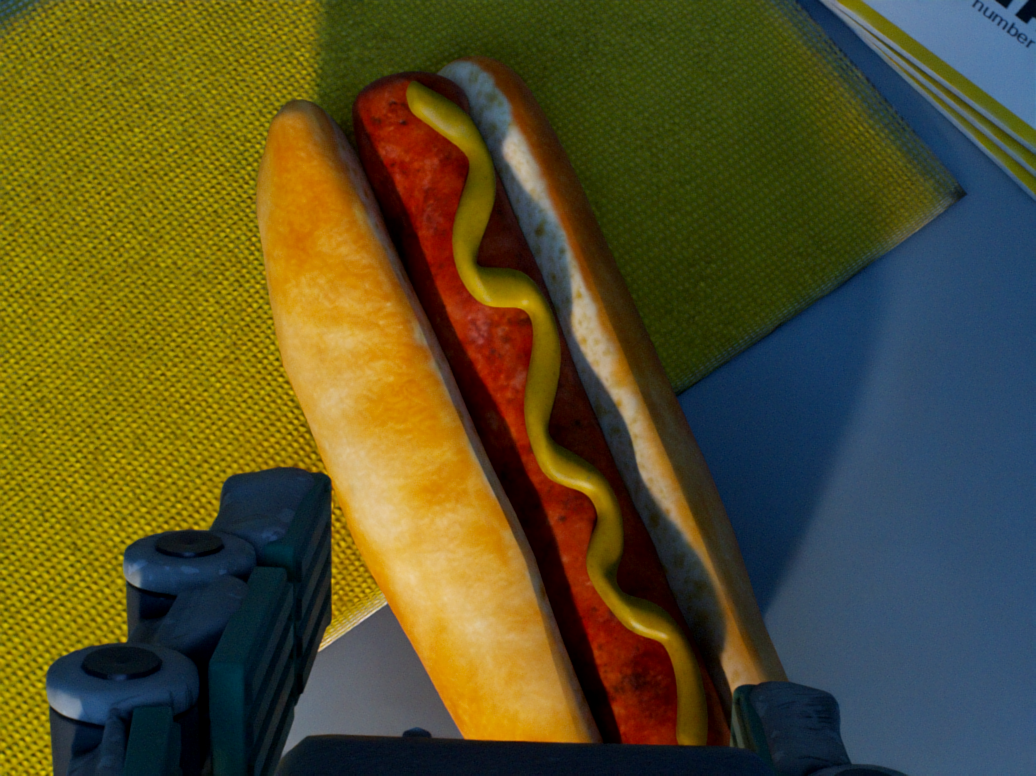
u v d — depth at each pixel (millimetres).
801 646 432
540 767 134
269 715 226
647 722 374
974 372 462
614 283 402
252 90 443
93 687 201
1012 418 461
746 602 390
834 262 461
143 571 235
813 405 451
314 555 262
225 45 445
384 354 382
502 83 405
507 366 387
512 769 134
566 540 382
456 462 378
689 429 404
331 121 396
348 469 387
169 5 445
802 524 441
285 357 397
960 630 441
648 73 465
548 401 382
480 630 376
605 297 397
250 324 427
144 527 408
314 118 391
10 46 434
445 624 381
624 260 450
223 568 236
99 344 418
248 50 446
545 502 384
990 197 479
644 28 469
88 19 440
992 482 454
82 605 400
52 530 403
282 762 136
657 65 466
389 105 396
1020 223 478
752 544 437
